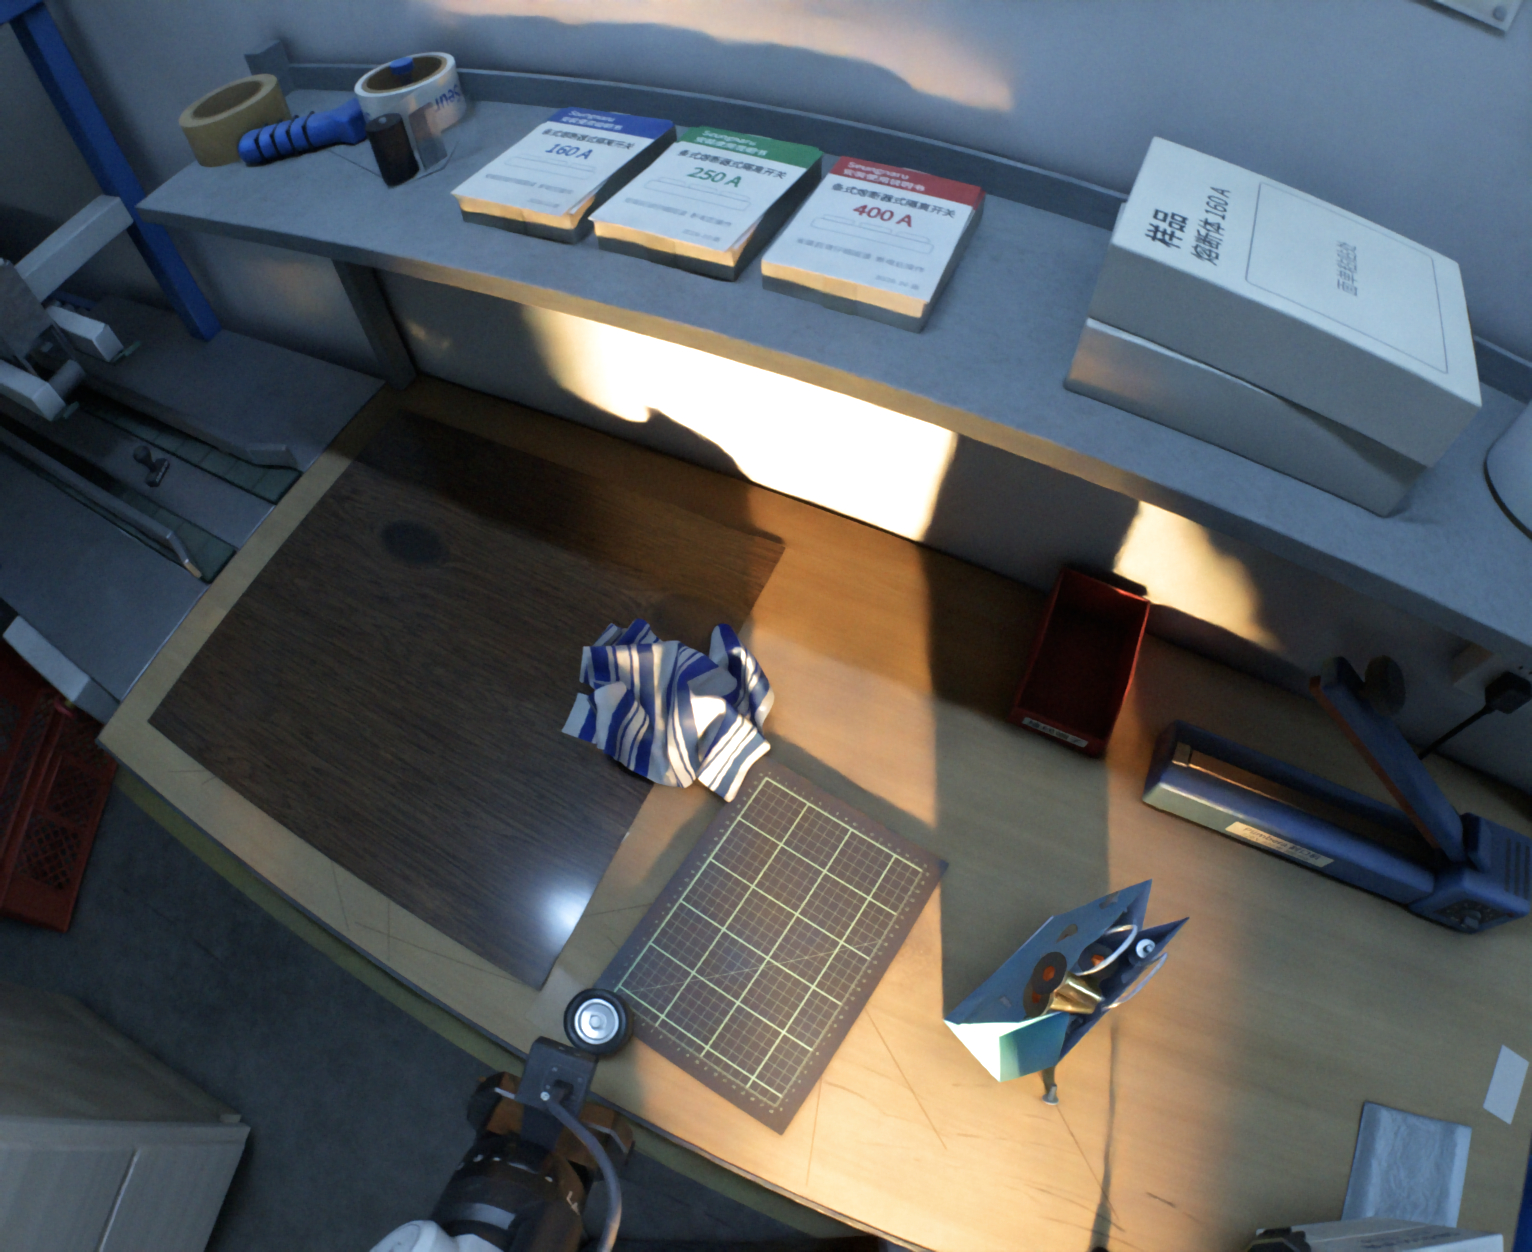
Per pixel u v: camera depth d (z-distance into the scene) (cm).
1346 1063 64.4
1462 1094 61.0
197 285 117.8
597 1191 121.7
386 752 84.8
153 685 89.6
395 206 58.6
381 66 63.6
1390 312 35.1
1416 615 39.1
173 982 138.1
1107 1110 64.8
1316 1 35.9
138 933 142.9
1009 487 83.5
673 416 99.4
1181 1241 57.8
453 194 53.9
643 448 106.3
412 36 66.2
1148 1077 66.0
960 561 96.0
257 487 105.8
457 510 101.8
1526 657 36.6
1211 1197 59.6
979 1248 59.2
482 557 97.8
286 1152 122.6
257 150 63.5
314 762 84.2
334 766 84.0
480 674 89.6
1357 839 70.3
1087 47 45.5
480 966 73.3
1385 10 34.1
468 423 110.0
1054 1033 53.2
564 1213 39.3
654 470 104.3
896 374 46.1
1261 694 85.8
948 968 72.6
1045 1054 53.7
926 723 85.6
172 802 81.6
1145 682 87.2
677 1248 107.2
